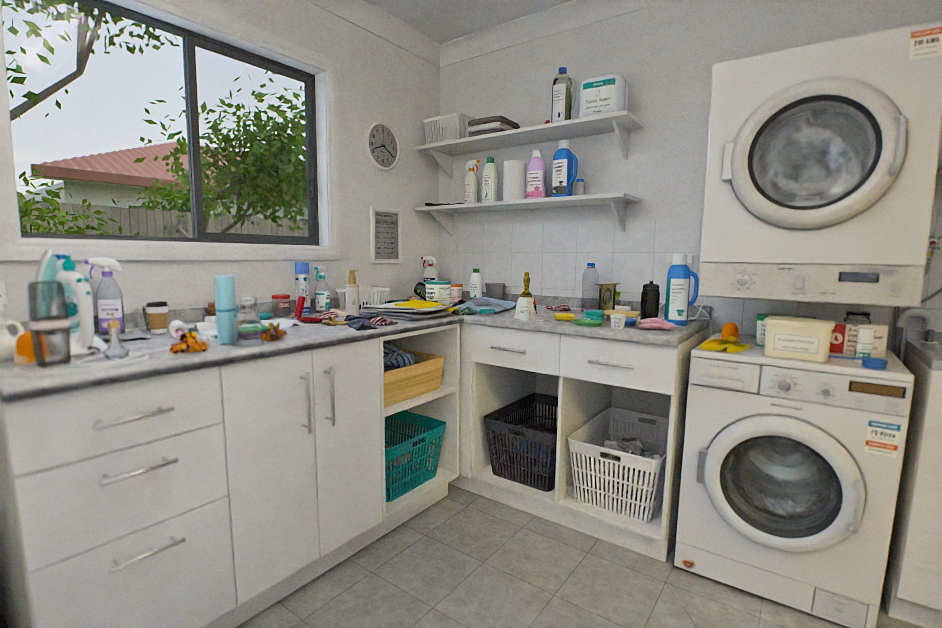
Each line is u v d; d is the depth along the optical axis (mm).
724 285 1618
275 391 1438
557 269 2571
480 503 2244
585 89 2147
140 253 1679
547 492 2101
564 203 2363
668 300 1915
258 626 1469
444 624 1492
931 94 1264
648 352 1703
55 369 1077
